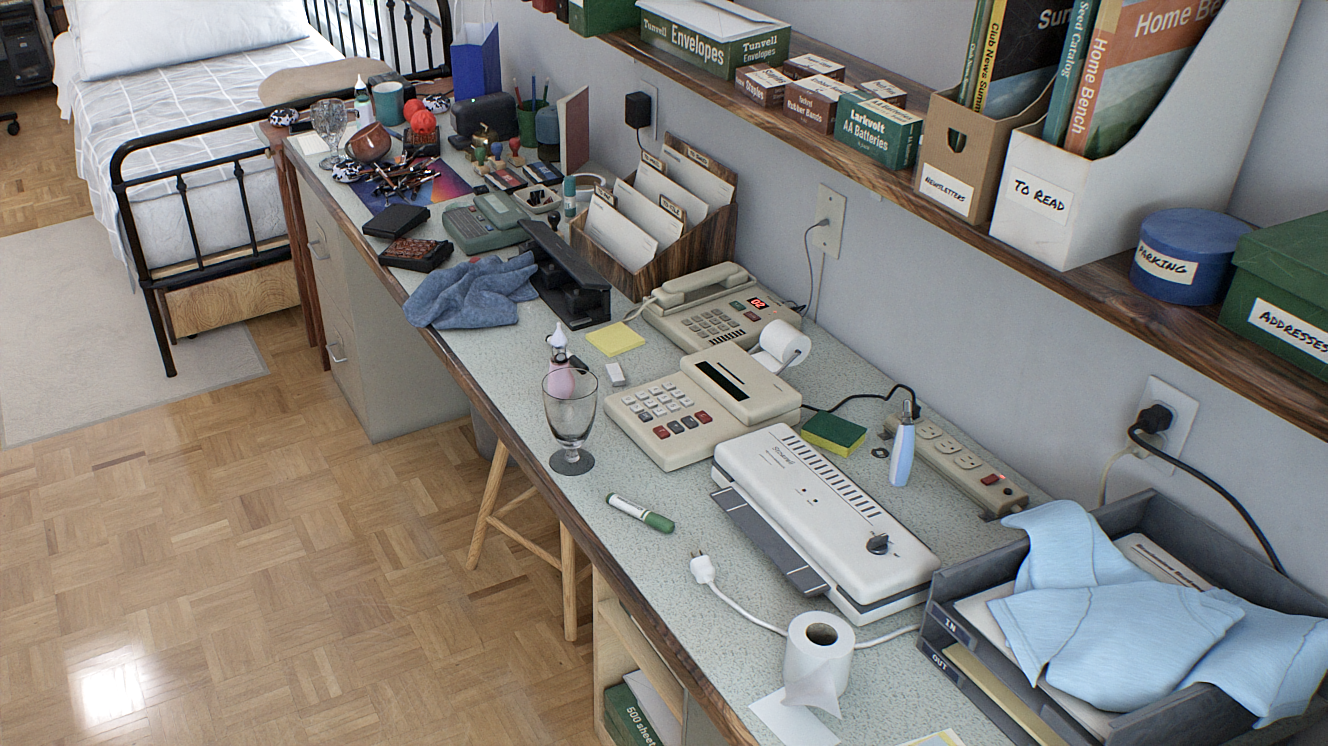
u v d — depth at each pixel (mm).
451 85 3173
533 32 2775
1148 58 1073
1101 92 1075
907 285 1751
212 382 3417
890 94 1513
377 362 2946
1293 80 1123
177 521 2914
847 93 1443
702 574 1496
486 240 2296
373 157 2700
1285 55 1123
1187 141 1127
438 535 2767
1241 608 1269
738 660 1400
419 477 2956
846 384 1832
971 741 1273
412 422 3097
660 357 1949
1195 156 1145
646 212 2150
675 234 2072
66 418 3342
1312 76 1105
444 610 2563
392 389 3012
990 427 1669
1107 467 1388
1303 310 980
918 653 1380
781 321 1798
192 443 3184
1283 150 1152
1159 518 1384
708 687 1372
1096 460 1499
